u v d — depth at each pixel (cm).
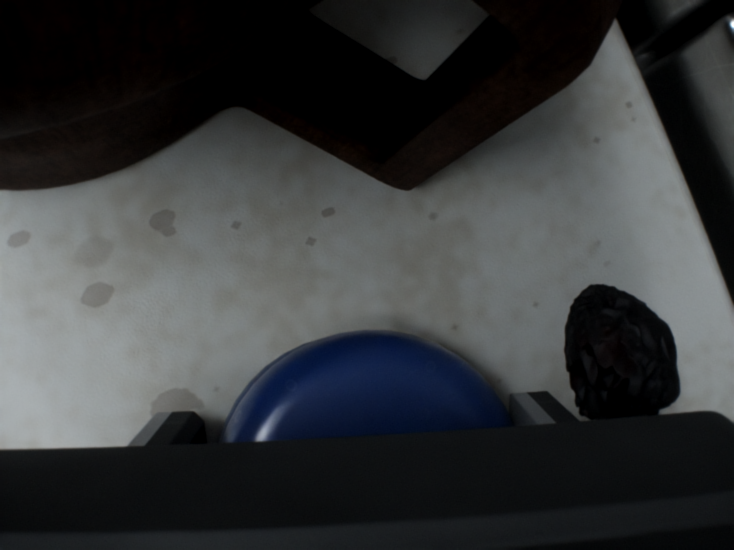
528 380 18.5
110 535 7.8
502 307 18.6
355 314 18.0
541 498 8.2
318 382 14.1
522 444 9.6
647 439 9.4
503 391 18.4
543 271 18.8
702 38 18.2
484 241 18.6
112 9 5.6
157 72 7.2
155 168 17.4
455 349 18.3
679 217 19.6
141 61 6.7
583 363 17.3
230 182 17.7
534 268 18.8
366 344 14.5
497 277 18.6
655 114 19.8
